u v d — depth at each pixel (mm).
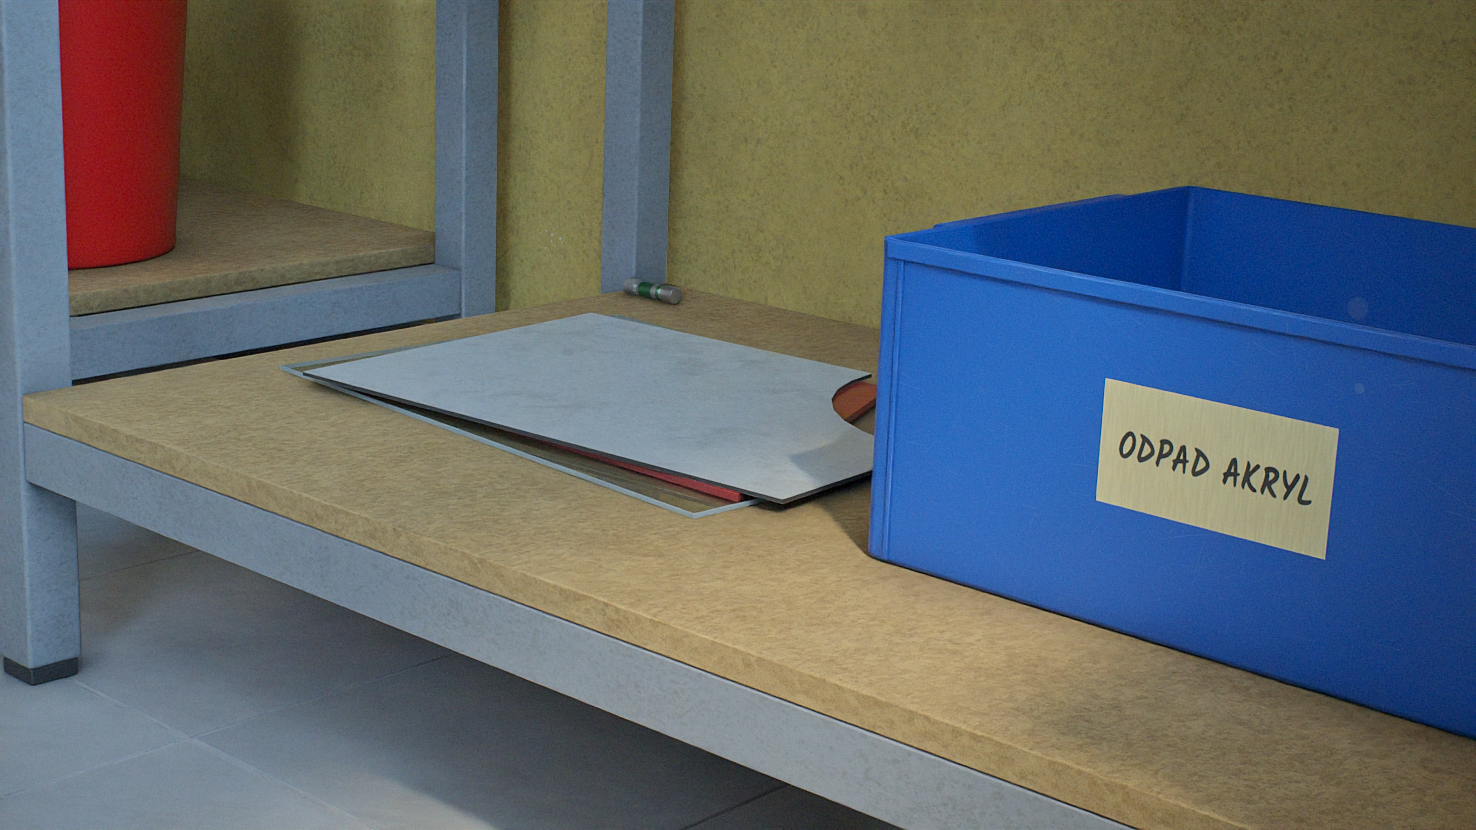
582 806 1340
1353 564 989
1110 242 1295
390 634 1610
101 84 1791
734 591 1119
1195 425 1031
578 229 2006
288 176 2276
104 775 1358
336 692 1503
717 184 1885
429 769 1384
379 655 1569
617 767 1398
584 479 1300
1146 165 1604
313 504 1246
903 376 1141
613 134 1830
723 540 1198
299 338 1863
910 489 1150
